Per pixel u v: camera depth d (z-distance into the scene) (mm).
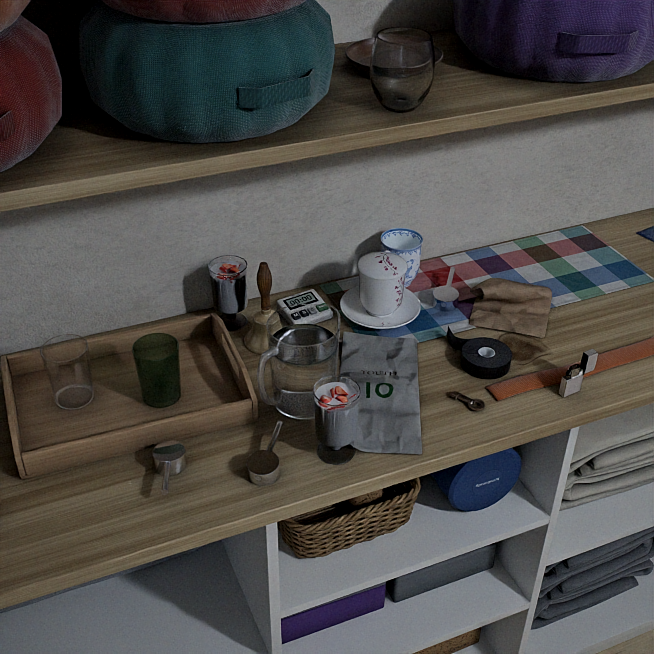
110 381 1435
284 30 1059
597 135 1774
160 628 1538
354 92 1255
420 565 1502
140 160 1068
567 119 1719
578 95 1254
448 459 1316
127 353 1496
